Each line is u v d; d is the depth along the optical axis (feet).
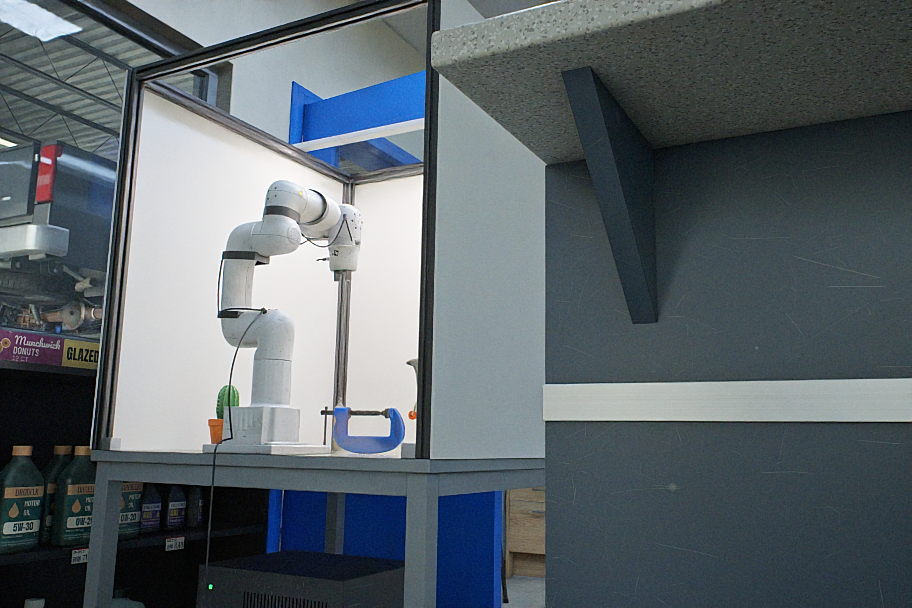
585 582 2.430
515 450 5.436
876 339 2.179
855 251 2.239
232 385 6.643
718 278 2.397
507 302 5.484
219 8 9.493
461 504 8.476
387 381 8.156
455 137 4.981
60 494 6.315
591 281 2.577
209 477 5.285
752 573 2.224
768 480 2.244
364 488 4.702
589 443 2.494
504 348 5.393
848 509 2.144
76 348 6.459
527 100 2.220
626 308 2.510
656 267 2.488
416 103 9.689
